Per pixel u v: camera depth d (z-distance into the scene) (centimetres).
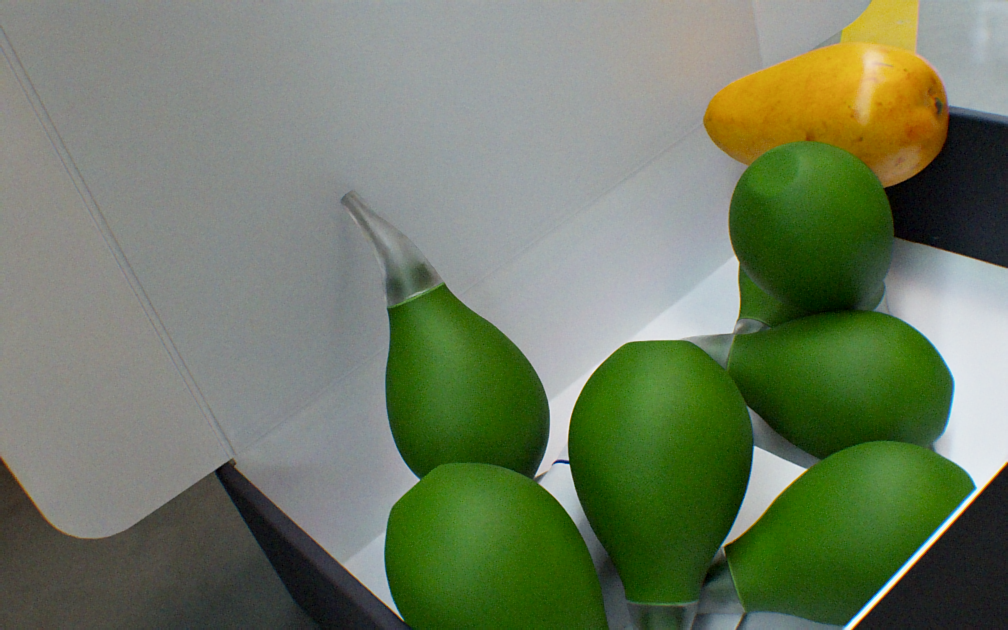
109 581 53.1
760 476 42.1
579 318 53.3
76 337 37.8
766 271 41.8
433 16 43.3
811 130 46.0
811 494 36.4
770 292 43.0
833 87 45.4
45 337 36.8
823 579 35.4
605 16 48.6
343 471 47.7
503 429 41.2
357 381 46.8
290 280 43.3
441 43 44.0
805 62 47.8
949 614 33.1
